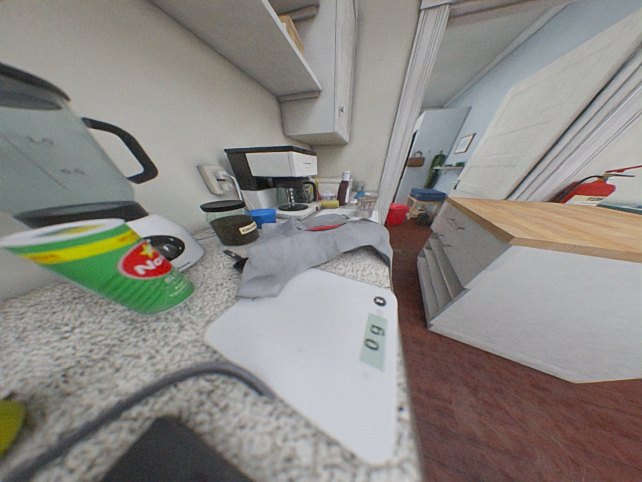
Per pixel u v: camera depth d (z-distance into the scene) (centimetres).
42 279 25.1
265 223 46.9
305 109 71.2
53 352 16.0
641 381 64.1
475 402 58.3
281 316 18.4
